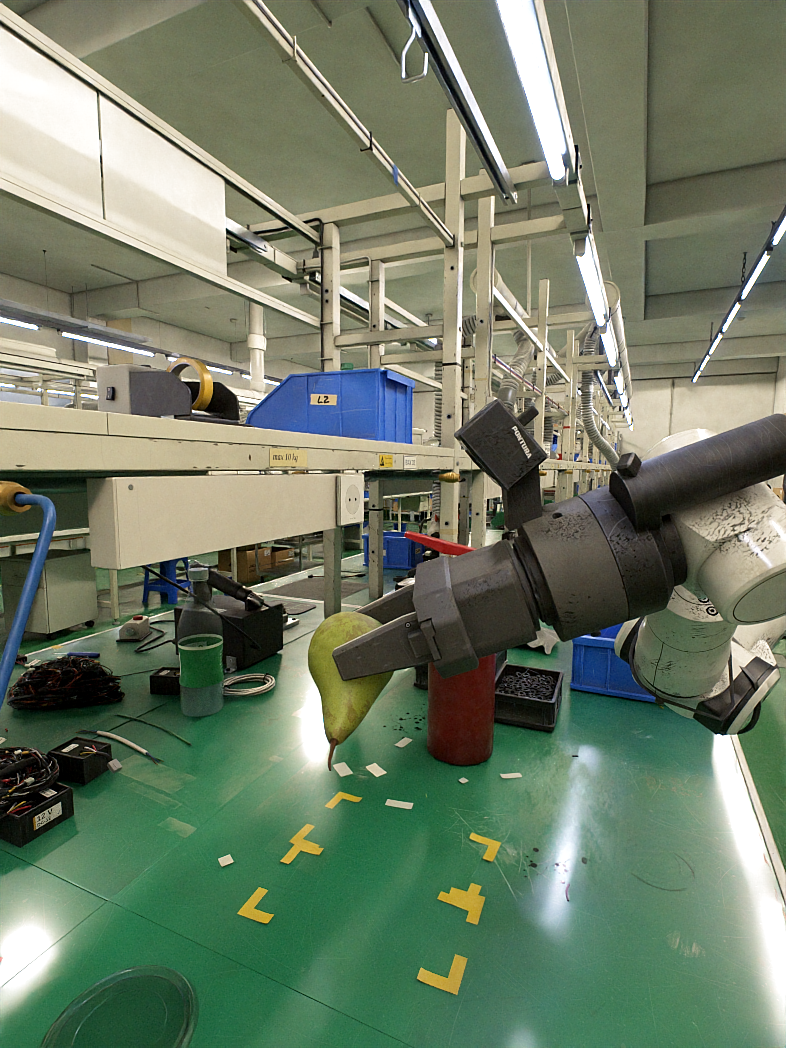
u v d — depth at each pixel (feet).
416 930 1.788
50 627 12.745
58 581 12.904
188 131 11.758
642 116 9.646
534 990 1.585
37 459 1.482
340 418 3.754
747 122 11.325
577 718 3.311
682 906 1.893
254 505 2.309
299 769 2.733
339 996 1.563
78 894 1.932
